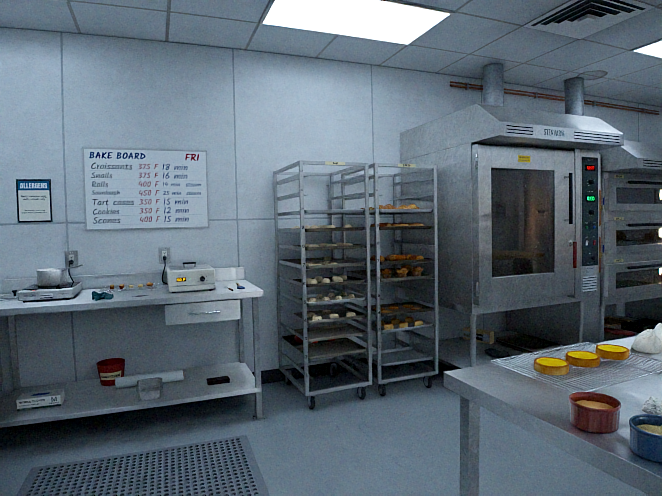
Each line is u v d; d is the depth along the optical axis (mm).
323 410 3124
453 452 2491
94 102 3148
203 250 3472
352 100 3883
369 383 3269
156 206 3324
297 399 3334
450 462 2386
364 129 3936
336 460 2443
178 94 3357
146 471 2325
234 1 2747
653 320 4493
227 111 3497
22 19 2826
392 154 4047
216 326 3531
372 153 3973
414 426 2837
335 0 2755
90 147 3141
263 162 3619
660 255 4068
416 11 2919
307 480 2251
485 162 3102
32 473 2291
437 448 2544
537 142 3152
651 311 4965
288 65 3662
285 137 3677
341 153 3865
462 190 3244
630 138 5235
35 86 3004
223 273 3512
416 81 4111
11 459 2446
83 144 3133
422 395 3352
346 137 3876
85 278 3151
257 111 3584
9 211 2979
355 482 2224
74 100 3099
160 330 3376
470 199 3165
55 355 3116
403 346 3851
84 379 3192
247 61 3538
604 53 3682
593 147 3386
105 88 3170
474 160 3114
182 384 3067
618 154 3600
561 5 2843
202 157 3433
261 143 3606
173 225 3375
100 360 3228
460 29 3226
